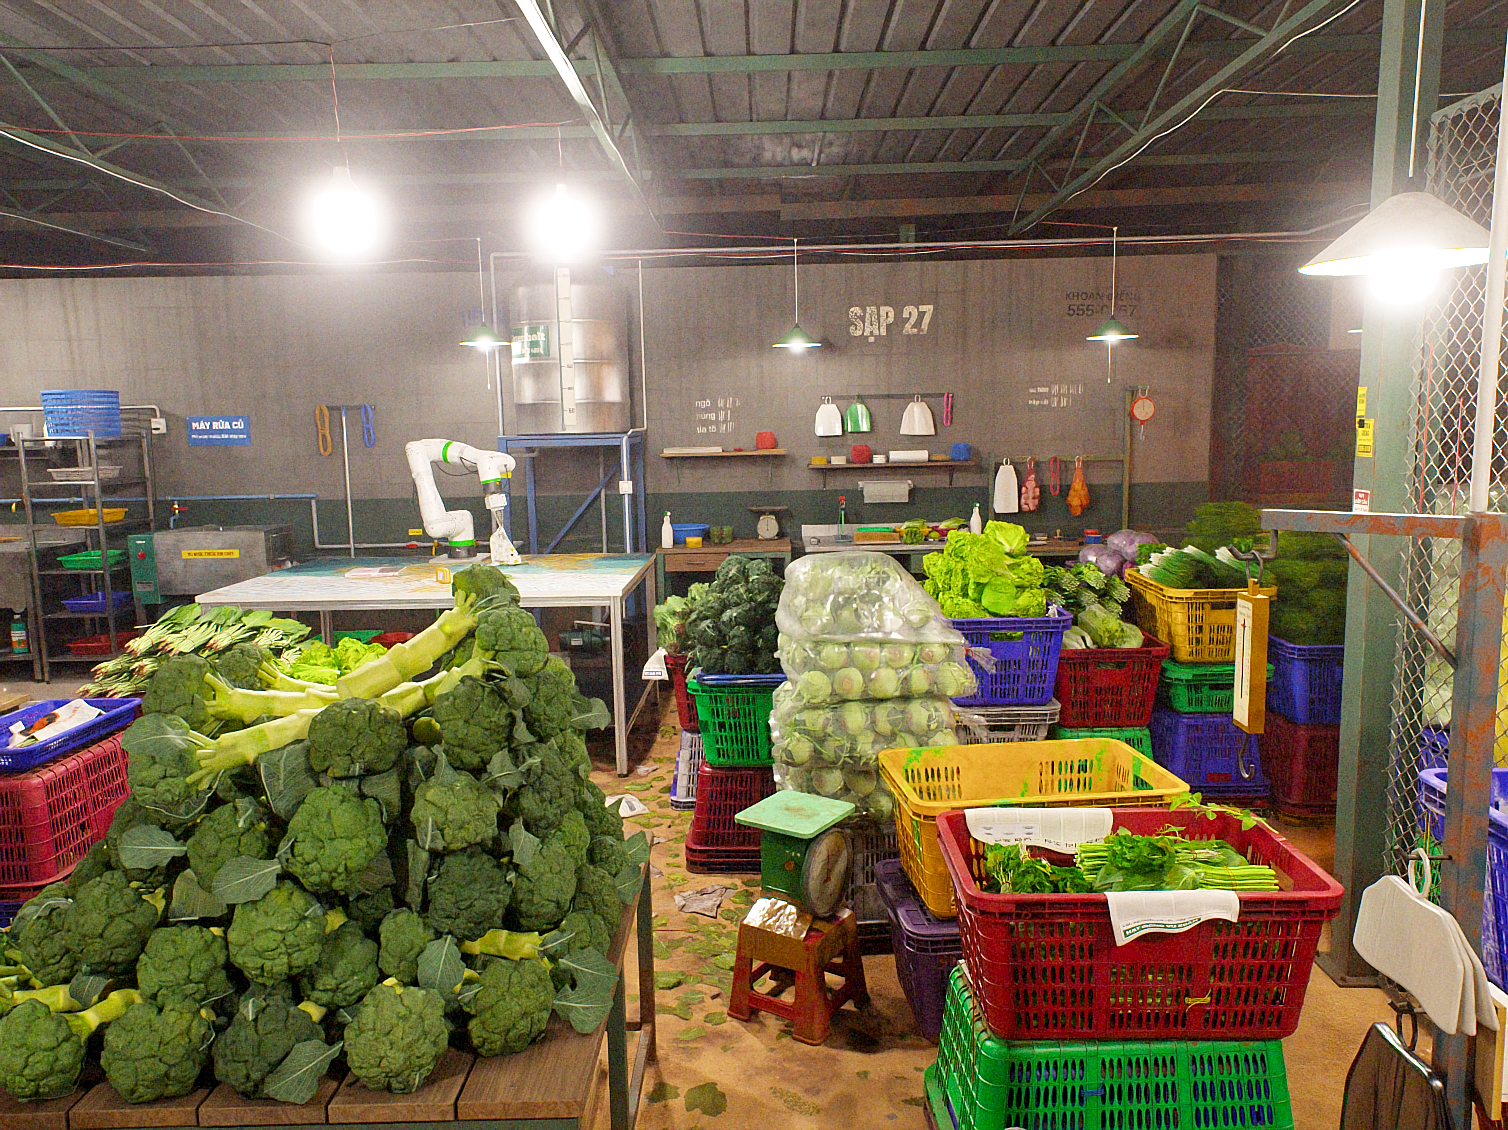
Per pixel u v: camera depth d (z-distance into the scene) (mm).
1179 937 2126
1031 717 3895
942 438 7510
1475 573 1178
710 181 8545
